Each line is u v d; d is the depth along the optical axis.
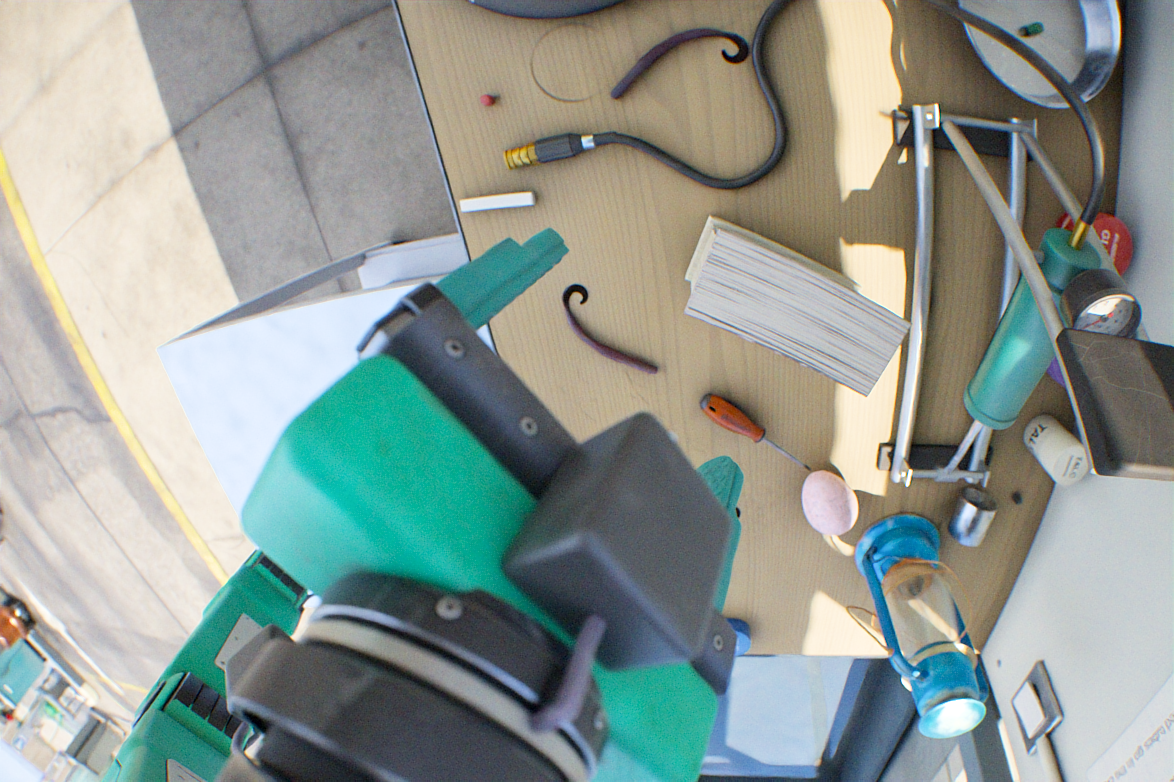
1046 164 0.204
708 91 0.307
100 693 5.487
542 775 0.070
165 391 1.774
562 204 0.405
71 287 1.464
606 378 0.520
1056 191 0.205
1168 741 0.244
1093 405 0.170
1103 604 0.358
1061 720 0.419
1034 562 0.495
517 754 0.069
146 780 0.156
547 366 0.525
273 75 0.913
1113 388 0.166
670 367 0.495
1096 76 0.155
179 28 0.777
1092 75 0.158
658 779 0.110
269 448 0.755
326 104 0.977
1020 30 0.169
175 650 3.534
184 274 1.391
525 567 0.082
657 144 0.350
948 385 0.420
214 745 0.303
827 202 0.346
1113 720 0.327
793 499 0.563
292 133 1.039
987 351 0.302
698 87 0.307
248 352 0.636
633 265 0.432
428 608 0.077
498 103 0.347
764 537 0.609
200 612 2.974
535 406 0.102
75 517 2.640
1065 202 0.200
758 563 0.638
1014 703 0.506
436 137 0.377
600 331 0.486
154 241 1.307
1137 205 0.206
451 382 0.089
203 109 0.978
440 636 0.074
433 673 0.072
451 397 0.088
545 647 0.083
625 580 0.076
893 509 0.534
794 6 0.234
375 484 0.075
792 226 0.370
